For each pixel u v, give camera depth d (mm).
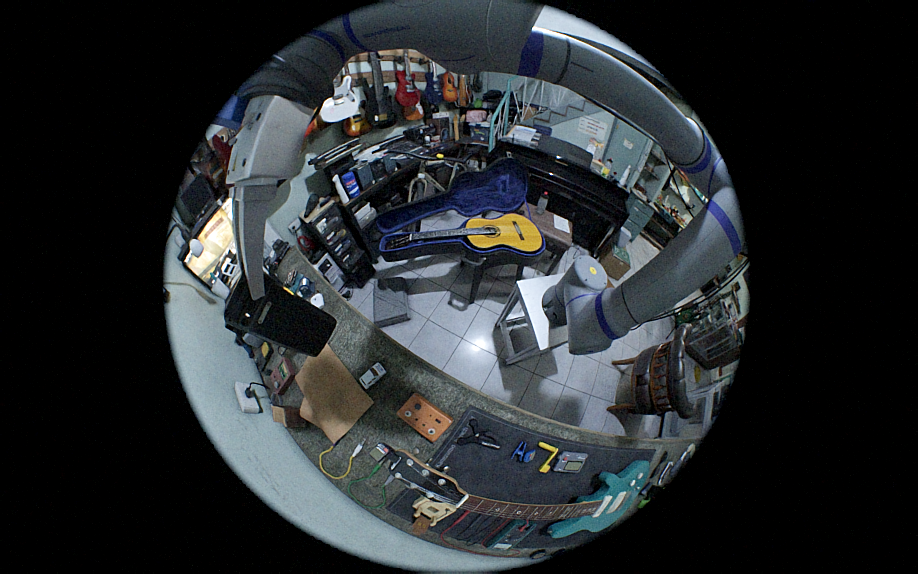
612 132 1048
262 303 104
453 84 1246
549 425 318
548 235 1150
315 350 188
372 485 207
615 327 314
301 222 1064
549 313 674
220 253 292
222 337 224
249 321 89
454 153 2550
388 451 214
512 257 979
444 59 76
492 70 110
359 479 210
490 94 1693
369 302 1425
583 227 1592
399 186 1653
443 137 1789
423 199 959
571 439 277
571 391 962
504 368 1121
